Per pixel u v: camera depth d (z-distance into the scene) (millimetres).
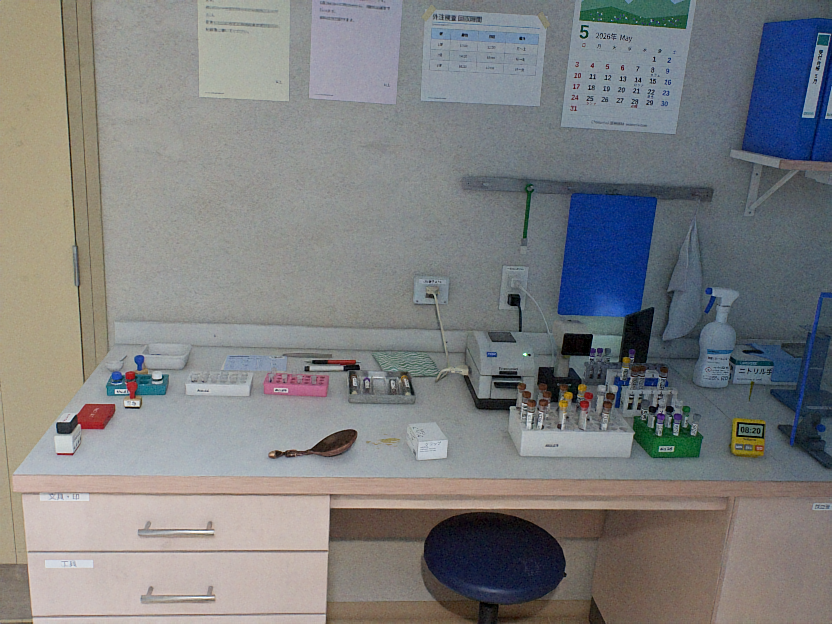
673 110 2015
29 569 1469
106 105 1883
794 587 1650
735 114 2035
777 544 1614
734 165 2074
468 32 1913
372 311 2094
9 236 1938
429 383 1908
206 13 1845
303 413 1700
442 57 1924
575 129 2007
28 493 1425
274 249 2021
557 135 2007
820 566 1641
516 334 1846
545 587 1790
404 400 1774
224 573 1511
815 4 1974
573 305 2092
